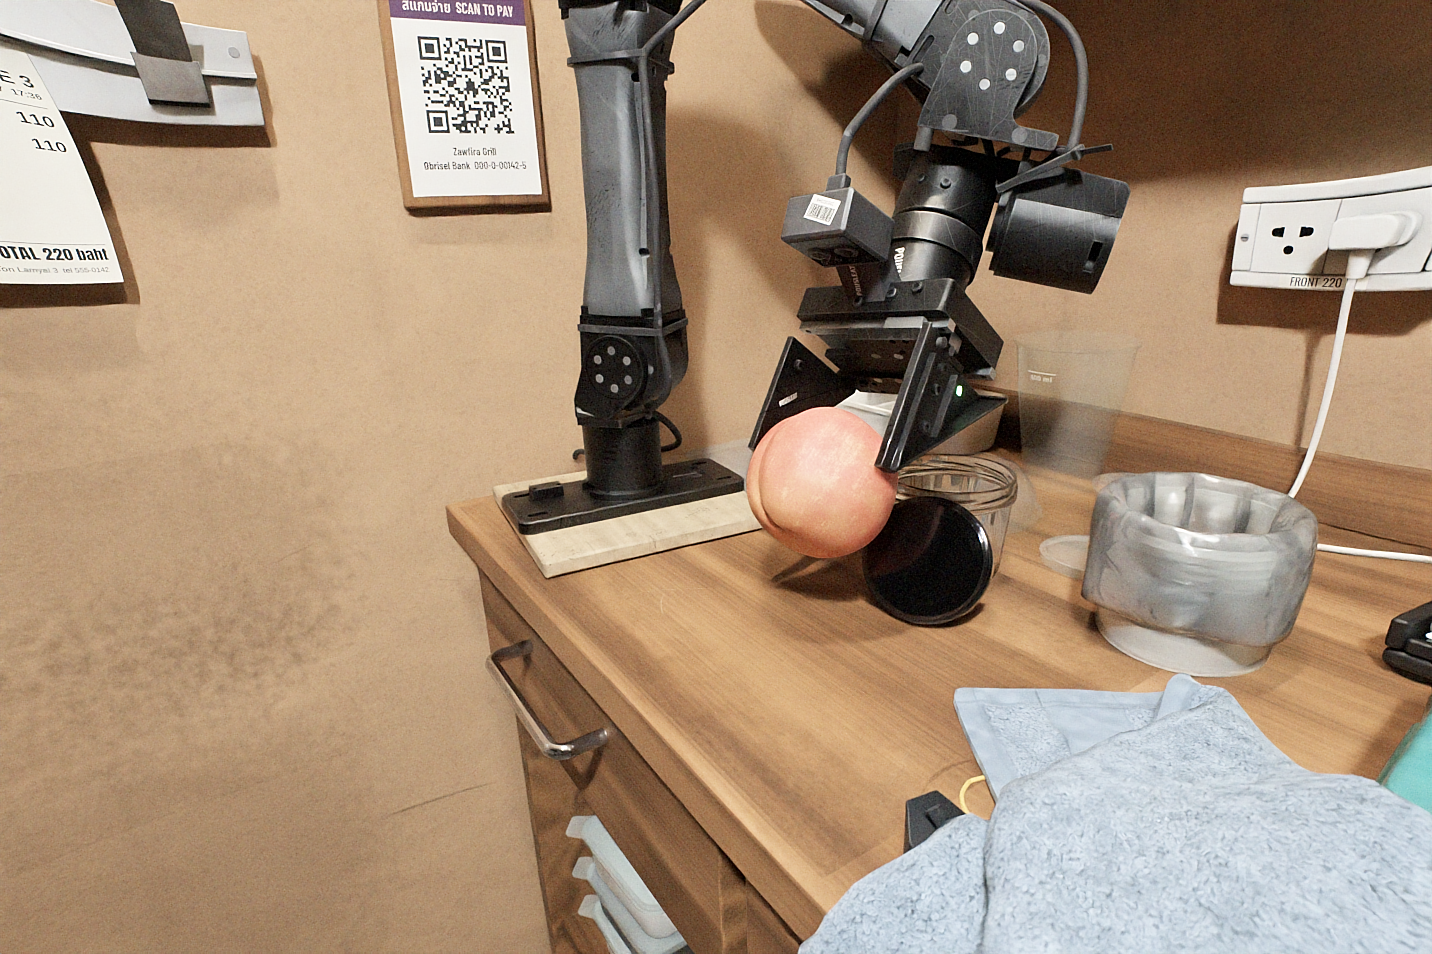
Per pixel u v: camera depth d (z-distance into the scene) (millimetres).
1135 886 211
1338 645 401
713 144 735
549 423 717
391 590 678
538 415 709
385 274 609
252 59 524
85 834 595
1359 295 534
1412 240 482
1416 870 212
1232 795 248
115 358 526
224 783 640
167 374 545
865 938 230
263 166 544
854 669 399
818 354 875
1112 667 392
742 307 801
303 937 715
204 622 601
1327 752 324
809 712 366
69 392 517
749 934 353
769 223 792
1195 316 630
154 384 542
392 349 626
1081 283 439
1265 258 544
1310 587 462
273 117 540
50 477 524
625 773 452
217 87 505
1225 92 575
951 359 421
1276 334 581
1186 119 601
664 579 506
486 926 829
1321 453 548
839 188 402
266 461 597
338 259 588
